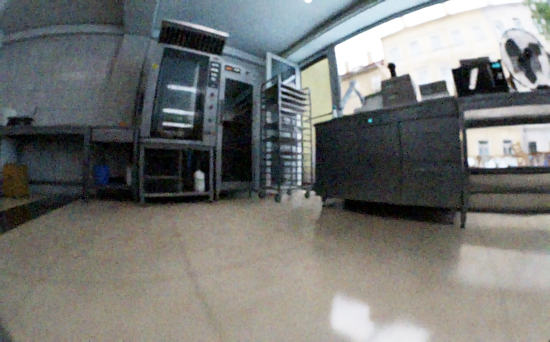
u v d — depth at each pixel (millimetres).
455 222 848
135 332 237
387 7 1583
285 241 928
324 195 1772
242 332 317
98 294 301
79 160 1652
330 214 1508
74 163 1598
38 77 1008
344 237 940
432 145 942
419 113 1011
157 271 527
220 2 1916
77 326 157
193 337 278
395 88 1283
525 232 299
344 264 638
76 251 459
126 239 740
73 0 824
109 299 304
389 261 599
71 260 385
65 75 1366
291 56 3151
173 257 660
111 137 1521
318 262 677
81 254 457
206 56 1919
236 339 293
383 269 549
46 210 759
